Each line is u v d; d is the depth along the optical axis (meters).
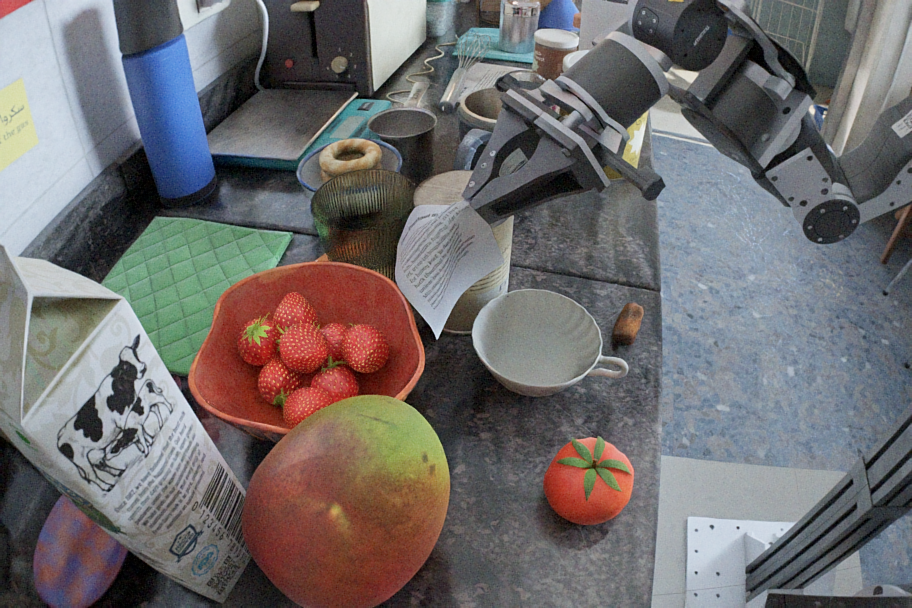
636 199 0.616
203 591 0.271
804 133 0.379
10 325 0.138
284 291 0.424
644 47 0.350
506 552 0.336
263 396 0.380
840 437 1.437
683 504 0.807
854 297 1.884
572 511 0.326
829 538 0.512
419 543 0.249
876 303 1.868
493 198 0.348
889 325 1.784
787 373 1.610
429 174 0.632
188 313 0.456
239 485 0.291
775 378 1.595
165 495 0.220
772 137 0.382
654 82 0.329
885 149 0.386
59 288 0.155
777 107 0.387
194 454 0.241
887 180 0.386
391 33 0.776
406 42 0.849
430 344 0.455
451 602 0.310
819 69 3.585
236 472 0.362
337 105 0.703
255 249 0.521
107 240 0.538
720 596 0.688
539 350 0.445
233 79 0.712
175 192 0.563
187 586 0.271
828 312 1.816
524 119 0.357
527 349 0.445
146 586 0.291
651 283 0.518
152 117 0.492
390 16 0.754
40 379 0.151
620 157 0.317
